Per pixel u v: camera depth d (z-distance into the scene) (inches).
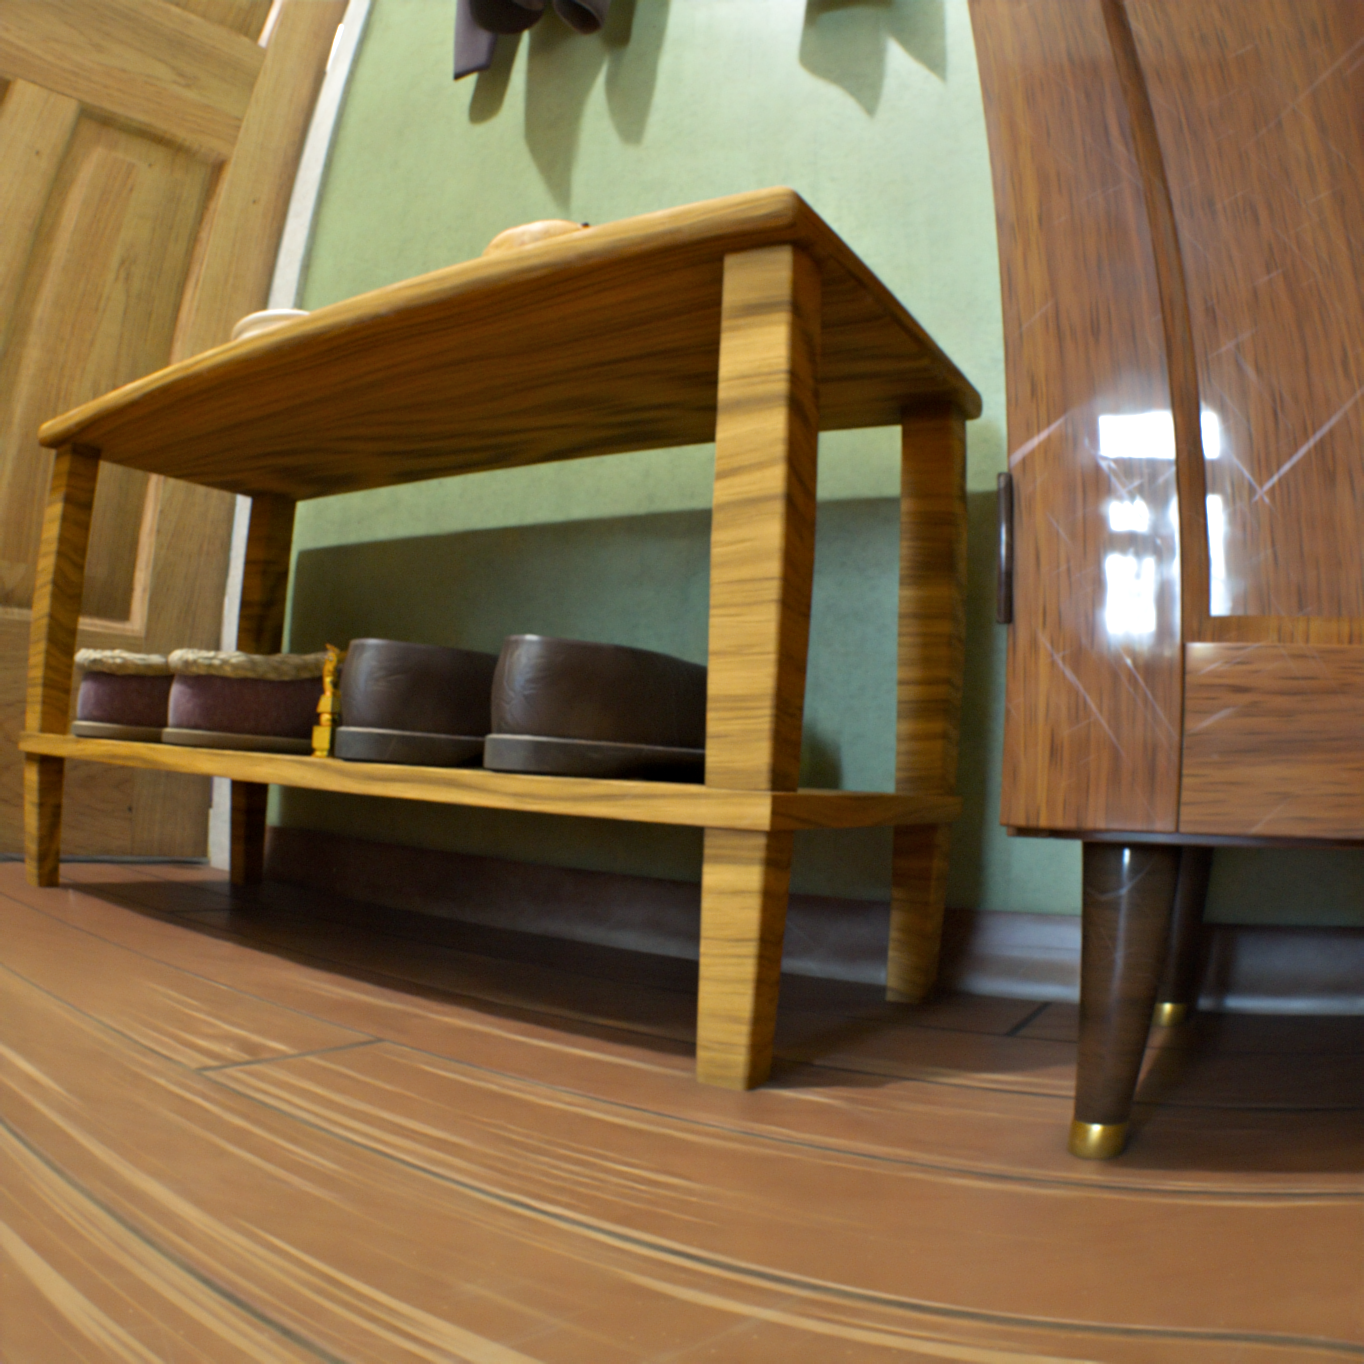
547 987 26.47
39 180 35.37
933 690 26.66
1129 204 13.09
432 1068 18.35
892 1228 12.07
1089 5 13.30
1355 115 11.31
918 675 26.88
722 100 34.91
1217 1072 18.40
